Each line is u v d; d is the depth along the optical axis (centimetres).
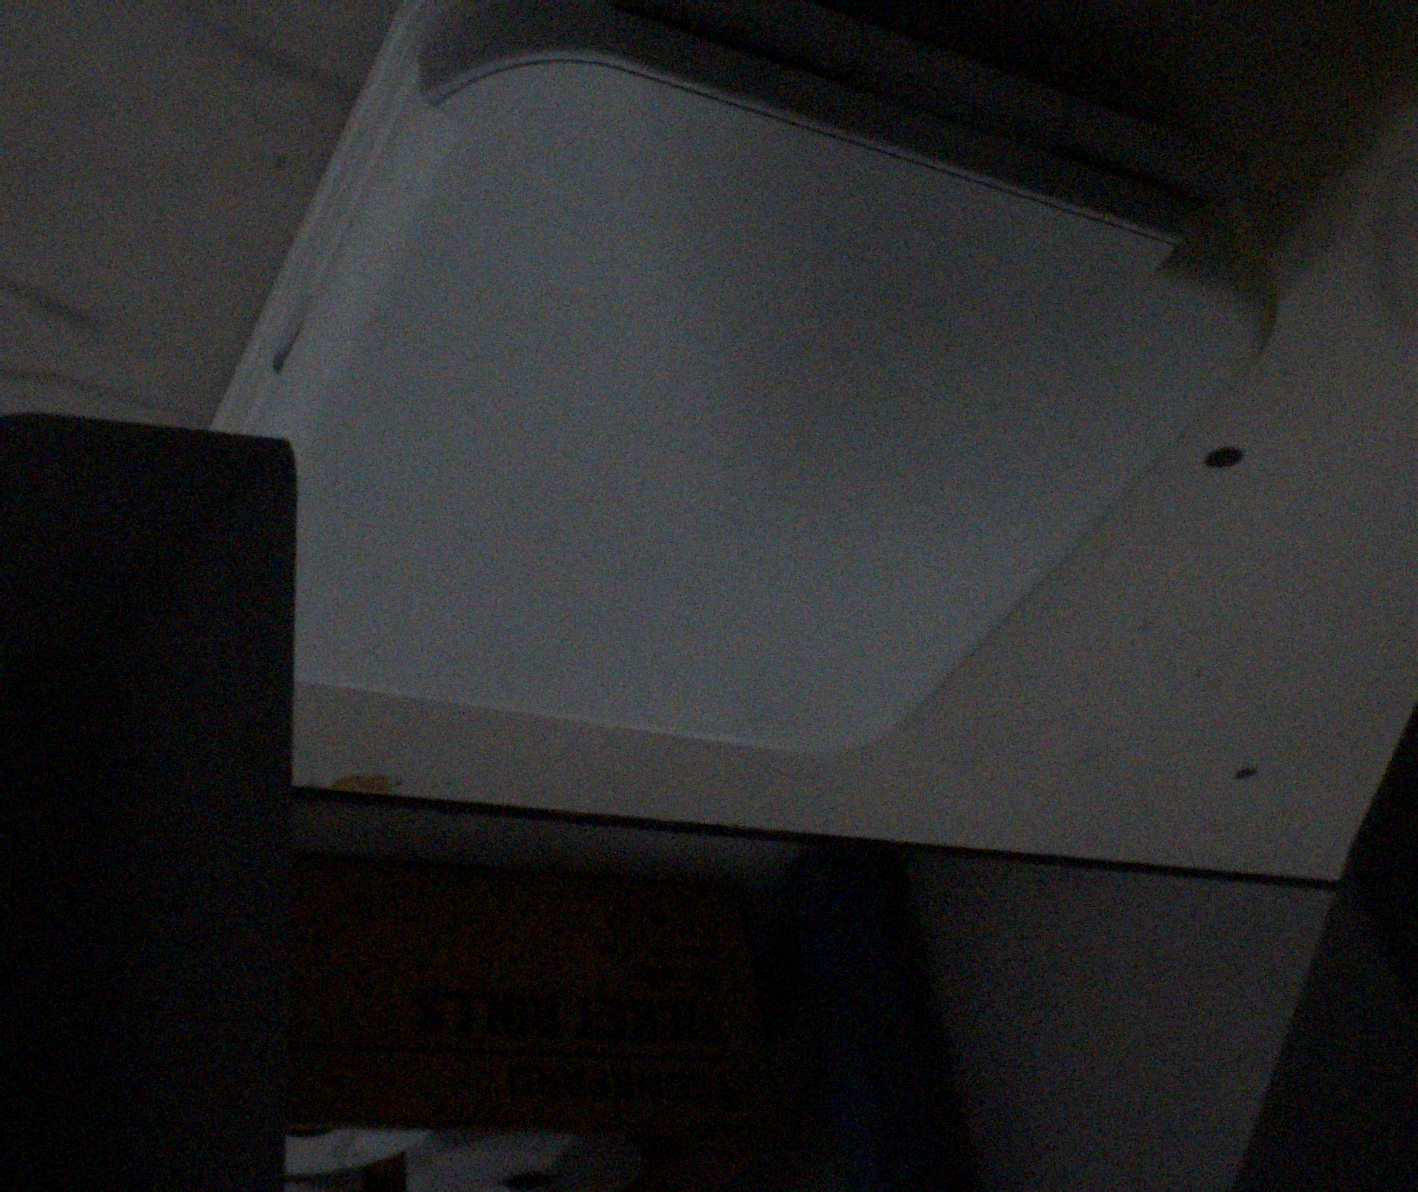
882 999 74.4
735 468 15.3
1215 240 14.5
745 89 12.4
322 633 16.2
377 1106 67.3
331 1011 69.0
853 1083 72.1
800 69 13.2
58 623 5.7
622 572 16.1
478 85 12.0
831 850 78.4
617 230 13.1
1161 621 21.2
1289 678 22.6
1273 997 58.5
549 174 12.6
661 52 12.2
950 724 22.2
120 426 7.8
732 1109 73.3
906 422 15.2
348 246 13.2
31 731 5.4
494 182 12.6
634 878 78.8
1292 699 23.0
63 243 14.6
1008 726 22.5
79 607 5.8
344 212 13.5
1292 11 14.7
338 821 71.6
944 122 13.4
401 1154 97.0
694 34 12.8
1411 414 18.9
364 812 71.4
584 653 17.0
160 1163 7.1
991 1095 71.1
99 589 6.0
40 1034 5.9
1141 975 64.4
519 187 12.7
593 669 17.2
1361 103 15.6
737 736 18.5
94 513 6.7
